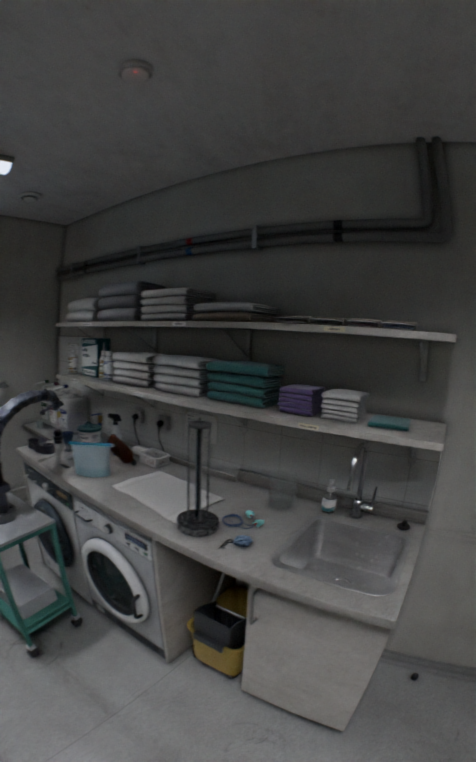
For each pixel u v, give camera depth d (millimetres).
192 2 536
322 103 1007
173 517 1362
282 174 1521
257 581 1006
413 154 1180
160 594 1342
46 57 662
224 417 1820
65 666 1256
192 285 1870
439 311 1231
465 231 1126
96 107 1007
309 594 921
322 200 1435
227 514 1426
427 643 1289
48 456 1884
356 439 1457
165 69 827
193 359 1611
